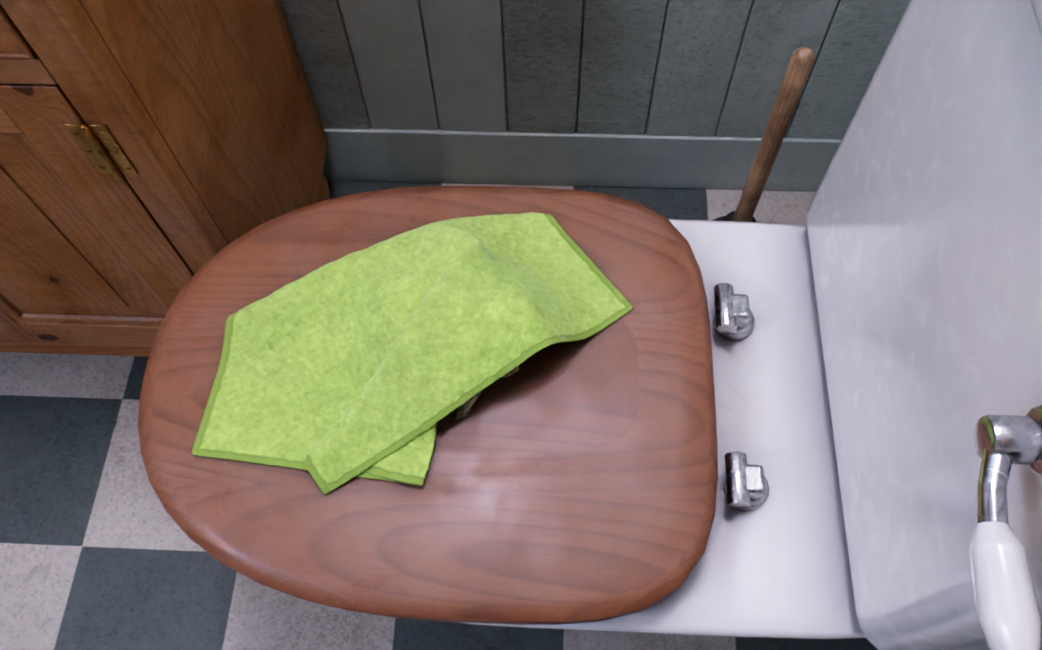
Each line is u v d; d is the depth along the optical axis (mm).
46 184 768
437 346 640
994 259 438
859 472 618
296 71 1079
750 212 1100
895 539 551
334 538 626
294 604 1043
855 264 640
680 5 997
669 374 678
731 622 639
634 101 1146
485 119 1193
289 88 1054
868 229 616
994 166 441
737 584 651
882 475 576
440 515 631
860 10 992
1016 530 409
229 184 870
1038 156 401
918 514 518
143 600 1049
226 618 1037
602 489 637
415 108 1179
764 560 659
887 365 573
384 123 1210
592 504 632
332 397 673
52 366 1196
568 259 726
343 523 630
